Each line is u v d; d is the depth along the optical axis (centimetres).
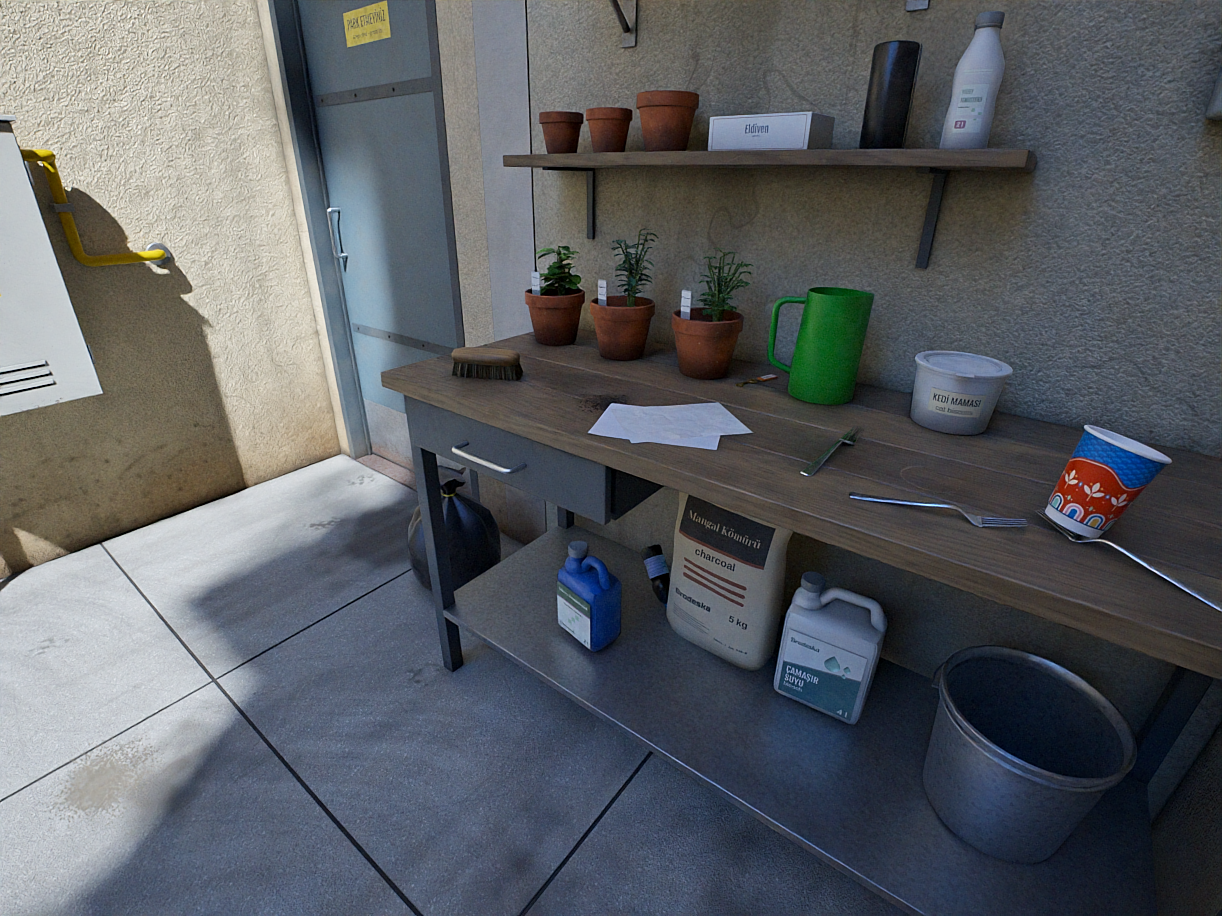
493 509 221.1
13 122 166.5
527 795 127.3
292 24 207.9
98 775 128.4
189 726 141.4
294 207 237.3
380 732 141.4
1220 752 99.1
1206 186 82.0
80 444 200.8
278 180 230.0
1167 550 66.1
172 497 229.3
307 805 124.0
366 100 201.0
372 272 232.9
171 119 197.2
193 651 164.3
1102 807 102.0
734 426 98.8
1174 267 87.1
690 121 116.2
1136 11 80.3
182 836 117.0
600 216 148.3
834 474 83.0
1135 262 89.7
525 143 155.0
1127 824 99.0
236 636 170.2
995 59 83.3
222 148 211.7
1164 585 60.1
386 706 148.5
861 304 102.8
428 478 134.4
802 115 97.8
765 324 131.1
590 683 128.6
